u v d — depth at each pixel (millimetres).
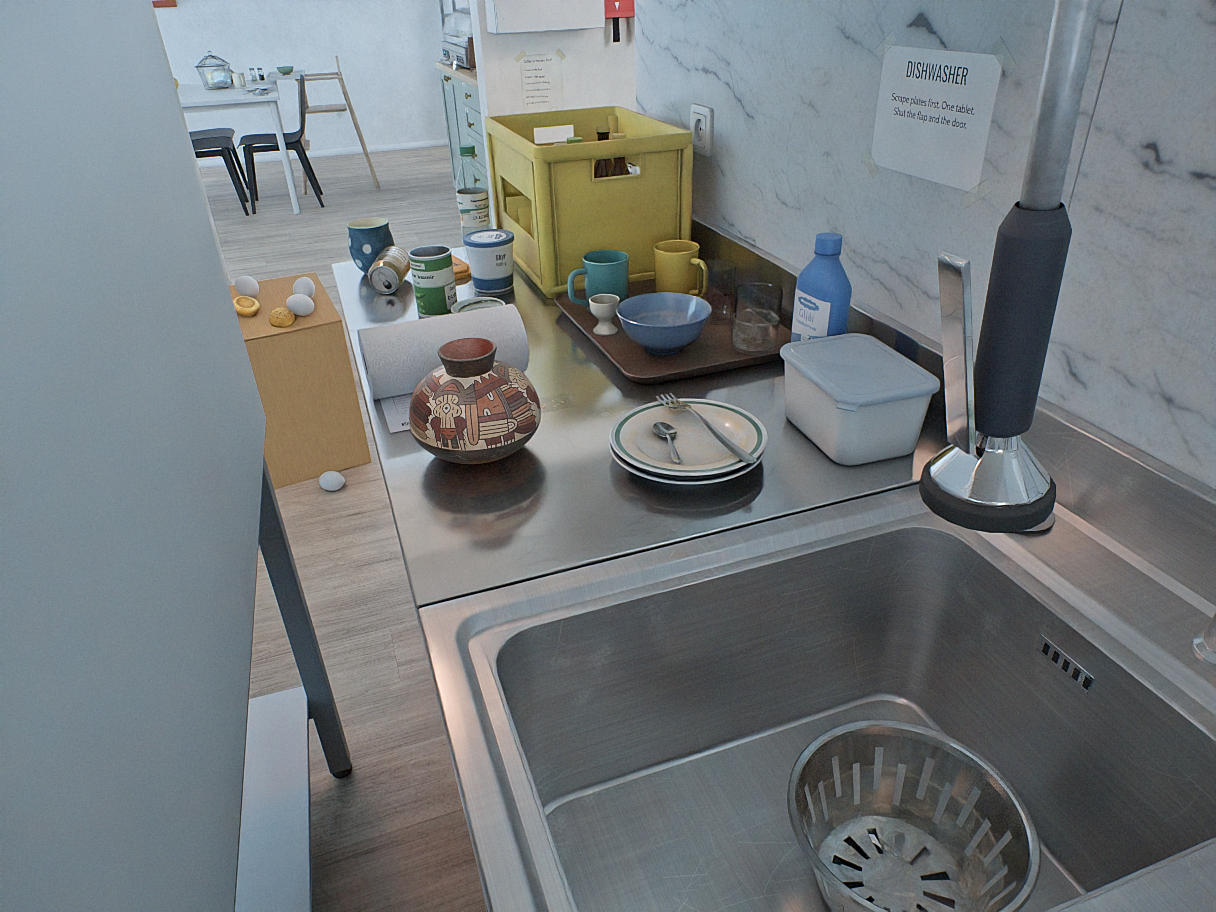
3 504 379
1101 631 760
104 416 540
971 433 450
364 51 7206
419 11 7204
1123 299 802
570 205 1462
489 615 792
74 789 394
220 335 1037
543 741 863
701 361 1260
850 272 1207
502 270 1557
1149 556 807
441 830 1552
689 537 883
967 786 817
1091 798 780
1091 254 825
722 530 894
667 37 1615
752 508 924
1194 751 671
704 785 922
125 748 466
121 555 521
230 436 969
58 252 516
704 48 1484
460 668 725
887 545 912
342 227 5338
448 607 795
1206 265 721
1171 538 780
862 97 1104
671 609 843
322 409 2570
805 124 1239
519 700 816
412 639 2000
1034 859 714
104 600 478
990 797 795
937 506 480
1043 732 823
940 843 844
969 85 927
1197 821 679
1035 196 393
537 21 2594
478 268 1551
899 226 1086
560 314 1465
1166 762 697
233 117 7108
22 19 538
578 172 1439
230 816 652
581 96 2893
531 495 961
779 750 960
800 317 1142
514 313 1203
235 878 633
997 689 874
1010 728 865
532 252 1575
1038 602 800
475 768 633
